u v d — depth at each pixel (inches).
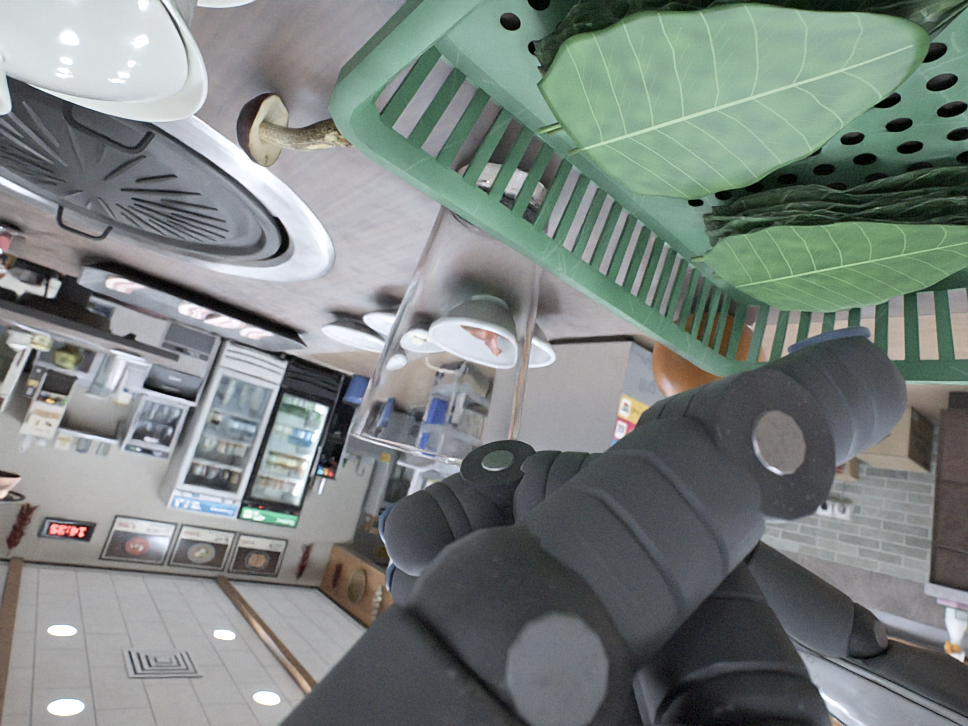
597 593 2.71
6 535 204.34
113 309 215.42
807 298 10.89
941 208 8.09
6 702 121.94
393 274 19.47
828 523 121.96
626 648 2.69
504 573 2.65
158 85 5.86
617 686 2.56
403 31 5.53
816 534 122.98
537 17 7.39
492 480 5.21
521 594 2.56
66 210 21.92
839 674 10.50
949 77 6.86
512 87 8.70
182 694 143.76
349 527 291.29
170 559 237.63
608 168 8.56
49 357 211.97
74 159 15.85
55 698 127.89
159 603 203.69
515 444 5.71
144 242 23.36
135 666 150.75
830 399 3.62
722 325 13.42
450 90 8.25
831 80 6.00
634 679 4.60
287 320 32.06
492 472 5.33
